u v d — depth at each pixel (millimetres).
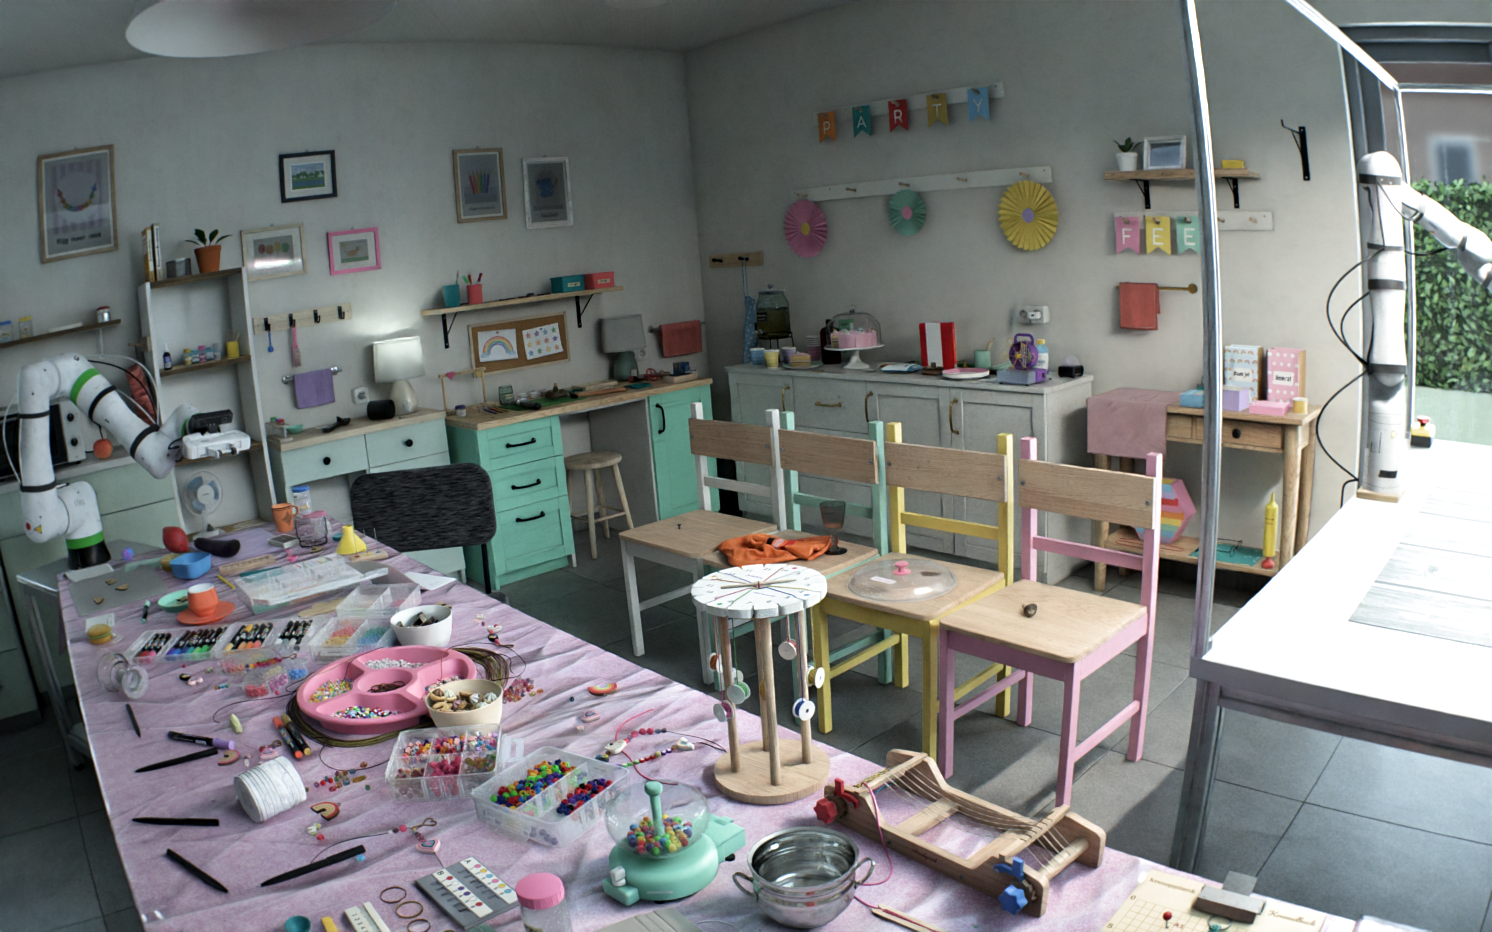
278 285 3913
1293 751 2246
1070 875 873
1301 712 1127
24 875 1915
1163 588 3559
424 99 4248
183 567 2054
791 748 1184
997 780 2394
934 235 4240
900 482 2832
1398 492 1784
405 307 4343
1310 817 1937
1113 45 3353
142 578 2097
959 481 2678
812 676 1078
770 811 1067
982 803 993
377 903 902
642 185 5146
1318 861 1764
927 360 4225
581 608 3954
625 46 4920
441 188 4381
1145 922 758
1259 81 2939
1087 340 3773
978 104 3850
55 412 2986
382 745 1267
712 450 3451
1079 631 2182
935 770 1044
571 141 4819
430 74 4246
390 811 1092
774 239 4993
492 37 4327
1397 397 1766
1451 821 1732
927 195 4218
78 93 3130
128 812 1045
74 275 3266
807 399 4482
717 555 3018
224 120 3617
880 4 4143
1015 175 3833
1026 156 3790
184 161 3527
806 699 1124
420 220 4333
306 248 3978
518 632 1678
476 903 898
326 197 3985
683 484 4869
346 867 967
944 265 4236
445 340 4498
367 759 1226
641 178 5136
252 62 3651
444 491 2758
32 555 2913
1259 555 3212
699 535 3246
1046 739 2568
